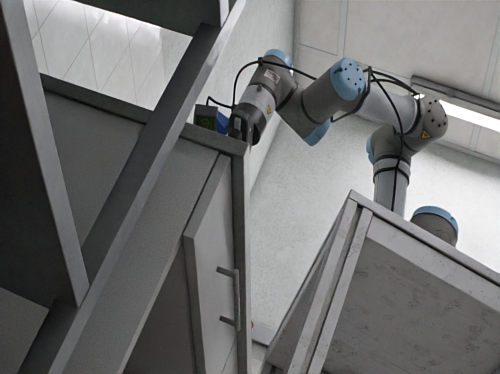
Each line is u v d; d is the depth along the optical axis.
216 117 1.502
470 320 1.283
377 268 1.290
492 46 3.124
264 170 3.502
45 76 1.370
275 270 3.245
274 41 3.214
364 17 3.285
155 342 1.445
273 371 1.539
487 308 1.183
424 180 3.461
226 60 2.704
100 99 1.340
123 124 1.317
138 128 1.313
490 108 3.282
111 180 1.260
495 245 3.285
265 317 3.137
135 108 1.328
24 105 0.769
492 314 1.187
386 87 3.481
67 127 1.317
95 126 1.317
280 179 3.476
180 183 1.254
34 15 1.526
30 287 1.020
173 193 1.245
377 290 1.327
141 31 2.011
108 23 1.831
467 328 1.300
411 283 1.281
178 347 1.423
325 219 3.367
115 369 1.095
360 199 1.211
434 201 3.404
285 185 3.459
